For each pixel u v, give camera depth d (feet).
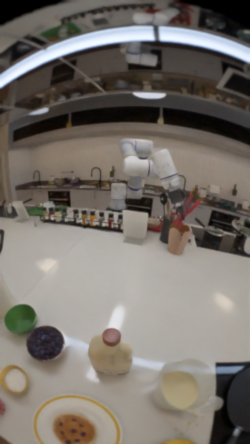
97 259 2.708
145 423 0.750
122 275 2.389
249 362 1.087
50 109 8.629
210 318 1.711
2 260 2.475
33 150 10.897
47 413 0.712
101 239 3.329
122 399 0.956
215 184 9.070
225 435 0.461
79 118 7.162
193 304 1.924
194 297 2.032
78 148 10.176
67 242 3.156
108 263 2.628
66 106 8.378
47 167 11.517
